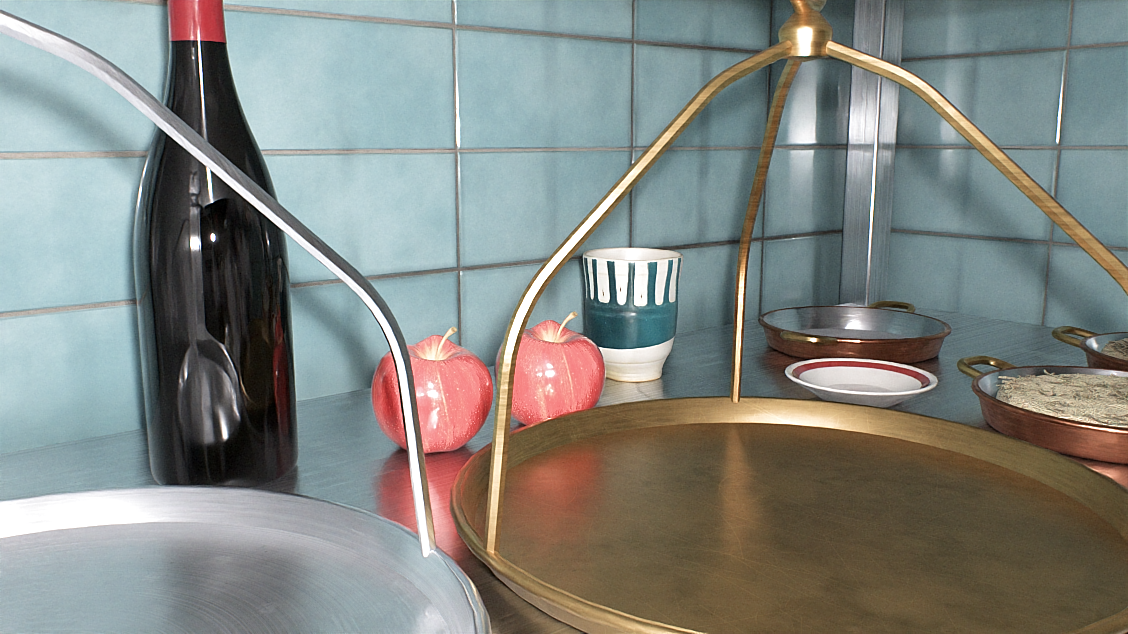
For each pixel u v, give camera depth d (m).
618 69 0.903
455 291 0.824
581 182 0.895
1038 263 1.036
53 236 0.624
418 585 0.409
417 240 0.794
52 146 0.617
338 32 0.726
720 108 0.997
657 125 0.945
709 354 0.863
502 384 0.398
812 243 1.126
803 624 0.377
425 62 0.775
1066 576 0.418
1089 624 0.377
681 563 0.432
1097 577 0.417
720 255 1.029
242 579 0.417
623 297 0.740
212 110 0.508
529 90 0.843
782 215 1.085
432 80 0.782
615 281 0.738
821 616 0.384
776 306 1.101
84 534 0.464
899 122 1.144
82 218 0.633
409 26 0.762
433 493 0.526
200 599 0.399
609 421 0.625
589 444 0.600
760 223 1.063
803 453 0.582
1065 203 1.007
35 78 0.605
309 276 0.739
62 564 0.432
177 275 0.502
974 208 1.085
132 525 0.475
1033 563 0.431
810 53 0.439
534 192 0.862
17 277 0.615
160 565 0.431
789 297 1.114
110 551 0.445
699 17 0.960
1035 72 1.016
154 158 0.507
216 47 0.512
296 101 0.713
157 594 0.403
